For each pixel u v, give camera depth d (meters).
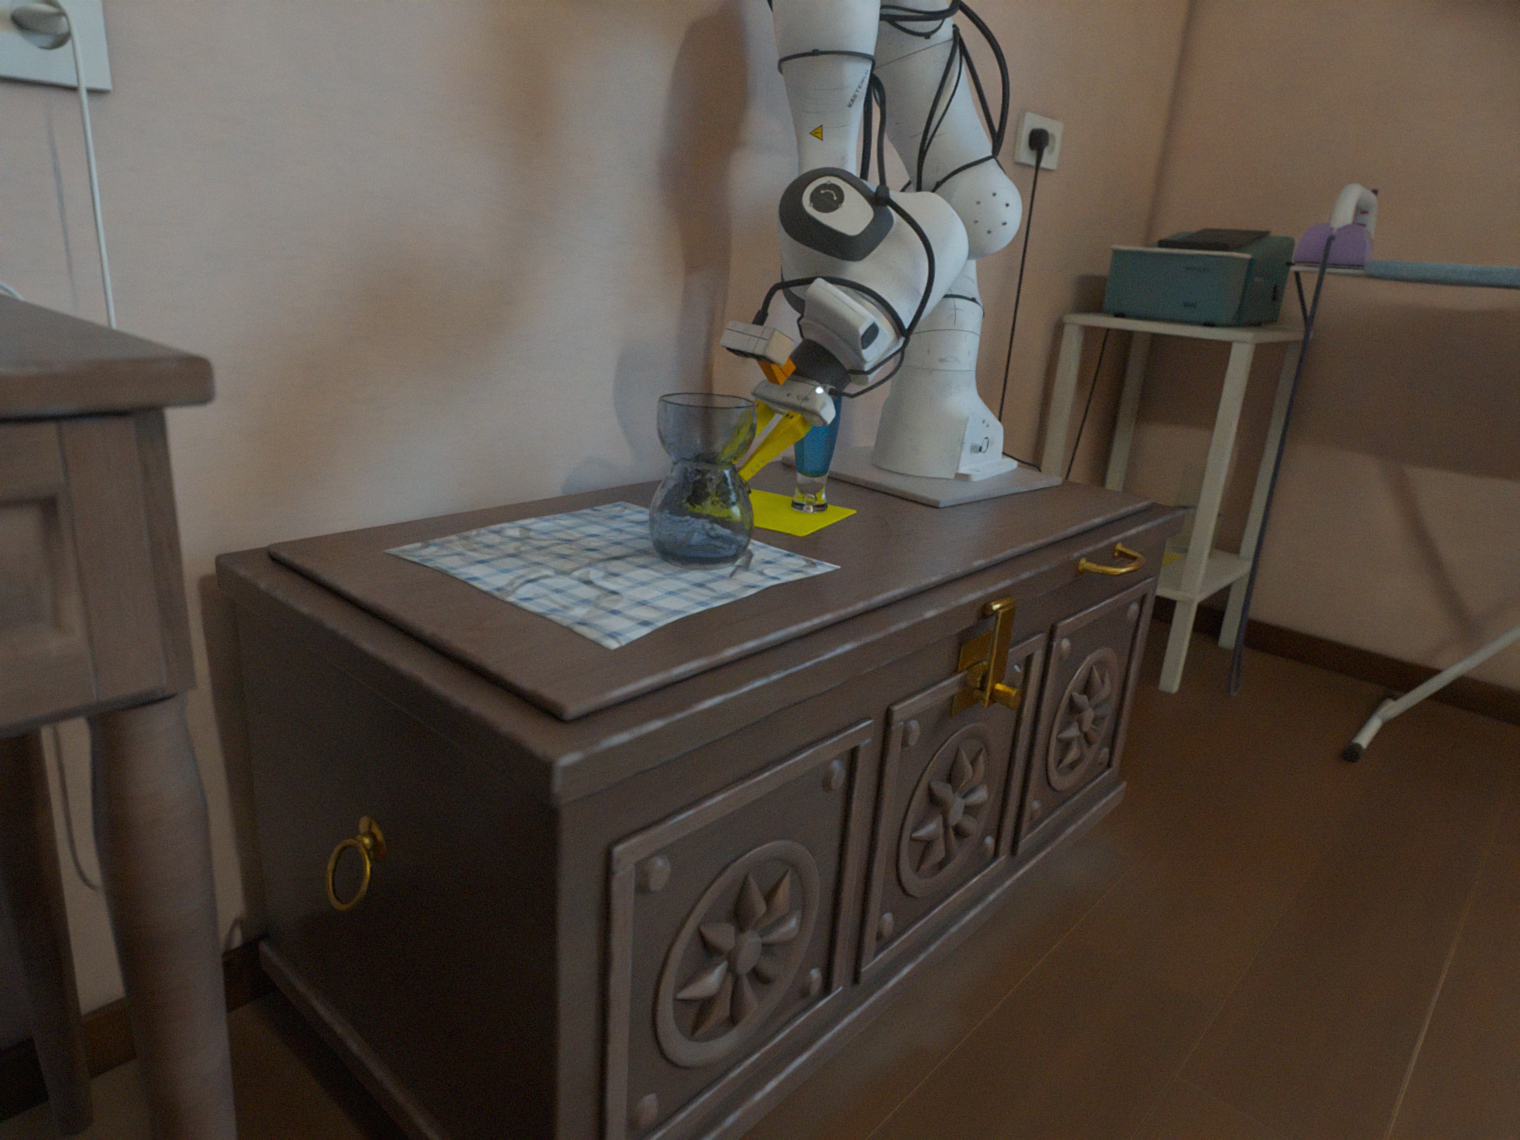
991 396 2.004
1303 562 2.277
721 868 0.776
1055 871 1.442
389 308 1.019
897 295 0.918
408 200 1.005
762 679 0.731
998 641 0.975
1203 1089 1.074
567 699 0.647
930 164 1.204
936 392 1.309
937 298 0.945
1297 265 1.811
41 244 0.792
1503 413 1.982
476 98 1.030
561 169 1.127
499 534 0.980
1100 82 2.001
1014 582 1.008
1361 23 2.014
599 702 0.656
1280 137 2.147
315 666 0.833
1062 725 1.258
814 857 0.880
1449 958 1.316
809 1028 0.958
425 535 0.962
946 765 1.033
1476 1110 1.073
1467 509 2.051
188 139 0.848
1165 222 2.335
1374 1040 1.162
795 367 0.922
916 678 0.934
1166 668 2.082
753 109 1.321
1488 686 2.074
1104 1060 1.103
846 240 0.913
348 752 0.822
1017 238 1.918
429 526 0.992
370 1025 0.904
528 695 0.661
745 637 0.771
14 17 0.735
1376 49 2.006
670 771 0.698
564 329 1.187
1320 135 2.097
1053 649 1.150
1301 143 2.123
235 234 0.894
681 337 1.332
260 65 0.874
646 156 1.211
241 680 1.006
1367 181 2.058
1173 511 1.342
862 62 1.004
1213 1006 1.198
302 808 0.913
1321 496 2.227
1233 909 1.385
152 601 0.492
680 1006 0.784
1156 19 2.110
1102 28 1.950
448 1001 0.786
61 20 0.728
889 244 0.921
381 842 0.807
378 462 1.054
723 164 1.307
